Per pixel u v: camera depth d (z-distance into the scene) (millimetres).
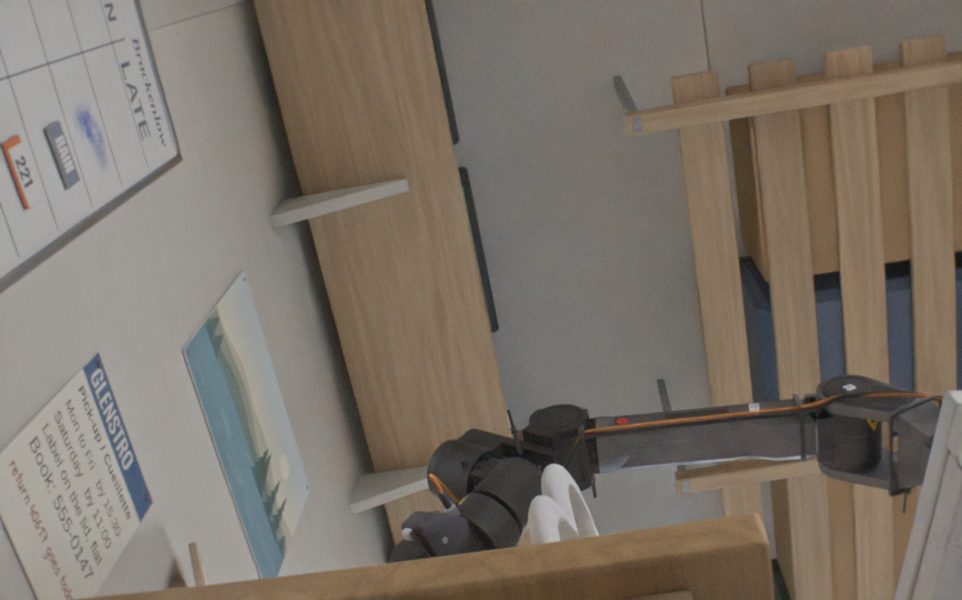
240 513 1411
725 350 2094
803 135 1946
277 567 1519
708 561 464
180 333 1318
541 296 2564
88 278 1093
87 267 1095
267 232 1746
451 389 2007
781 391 2126
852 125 1916
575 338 2604
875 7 2283
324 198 1817
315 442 1829
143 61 1295
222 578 1319
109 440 1077
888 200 1989
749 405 943
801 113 1930
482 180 2457
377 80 1787
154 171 1277
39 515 919
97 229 1131
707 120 1882
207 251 1457
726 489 2217
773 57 2332
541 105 2387
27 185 961
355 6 1741
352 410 2121
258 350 1596
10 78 965
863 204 1973
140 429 1160
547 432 932
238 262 1579
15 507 883
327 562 1779
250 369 1547
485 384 2001
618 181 2450
